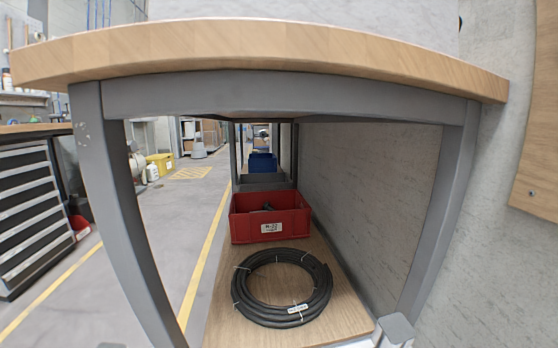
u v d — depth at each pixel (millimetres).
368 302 670
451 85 199
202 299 835
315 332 486
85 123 169
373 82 215
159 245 1224
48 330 508
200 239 1334
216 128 6002
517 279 213
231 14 175
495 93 215
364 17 197
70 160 1553
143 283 236
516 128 219
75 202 1298
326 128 1074
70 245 996
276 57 162
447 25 214
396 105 228
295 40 160
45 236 809
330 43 166
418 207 449
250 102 199
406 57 181
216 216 1696
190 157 4863
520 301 202
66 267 874
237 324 506
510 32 198
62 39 118
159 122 4303
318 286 603
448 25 214
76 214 1308
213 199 2088
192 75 181
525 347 177
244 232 894
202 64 165
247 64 175
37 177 784
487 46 240
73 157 1592
